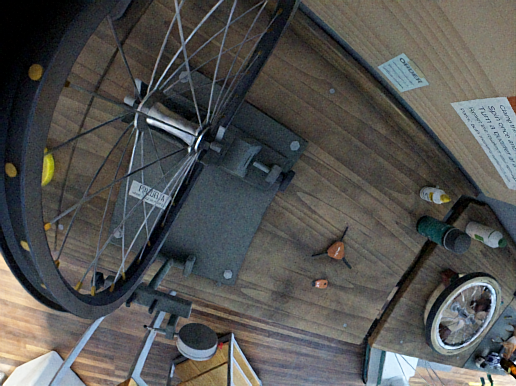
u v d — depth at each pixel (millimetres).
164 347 771
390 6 134
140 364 278
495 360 1496
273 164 315
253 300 495
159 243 169
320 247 560
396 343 965
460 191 743
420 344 1066
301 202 458
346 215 559
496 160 442
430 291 929
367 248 659
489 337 1423
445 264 899
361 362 2029
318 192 472
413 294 882
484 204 763
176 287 320
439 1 118
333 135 406
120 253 183
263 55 135
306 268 564
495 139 369
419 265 848
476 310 1094
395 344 964
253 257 443
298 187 431
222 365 941
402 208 655
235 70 176
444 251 859
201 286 371
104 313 76
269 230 439
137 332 608
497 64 193
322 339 1637
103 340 440
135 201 166
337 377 1927
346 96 359
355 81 334
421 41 190
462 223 833
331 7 137
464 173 635
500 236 784
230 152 176
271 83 241
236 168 195
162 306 216
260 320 1218
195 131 100
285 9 84
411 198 653
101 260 150
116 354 521
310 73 275
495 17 124
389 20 159
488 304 1112
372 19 160
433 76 262
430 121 412
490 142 387
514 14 113
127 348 574
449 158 573
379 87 346
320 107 343
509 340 1410
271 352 1377
